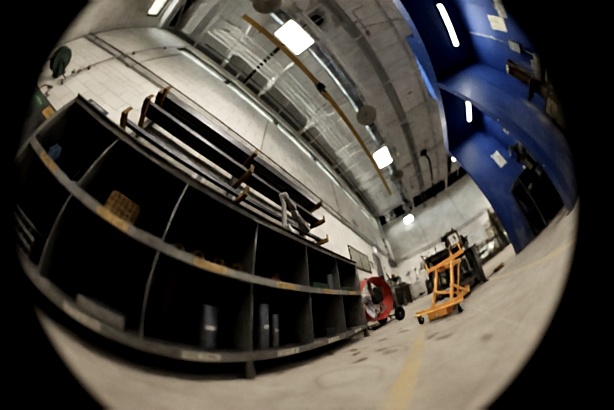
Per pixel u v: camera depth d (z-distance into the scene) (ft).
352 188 25.352
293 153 12.591
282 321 3.161
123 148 1.635
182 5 5.168
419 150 21.210
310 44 7.419
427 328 2.166
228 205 2.704
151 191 2.427
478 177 5.053
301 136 17.061
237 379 1.191
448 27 2.014
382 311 5.807
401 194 22.265
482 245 14.786
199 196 2.623
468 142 5.958
